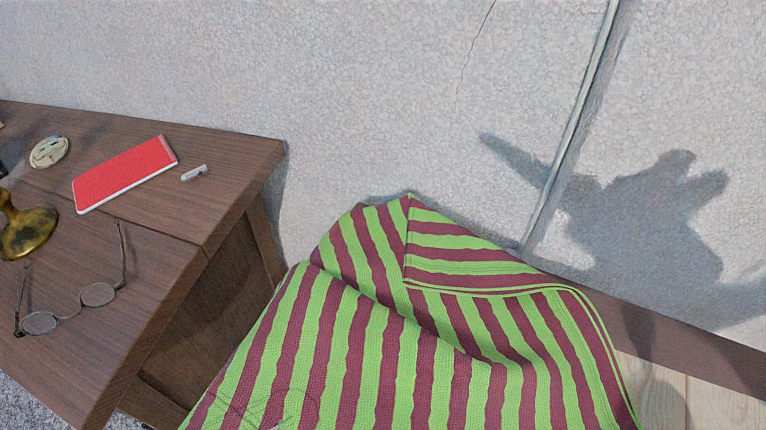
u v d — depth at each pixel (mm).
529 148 371
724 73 216
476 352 277
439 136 394
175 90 448
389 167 444
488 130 372
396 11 312
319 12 330
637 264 377
